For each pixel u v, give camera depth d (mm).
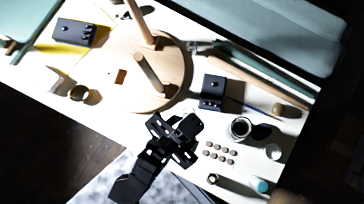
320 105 1731
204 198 1781
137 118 1254
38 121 1947
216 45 1310
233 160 1246
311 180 1990
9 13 1283
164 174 1260
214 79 1264
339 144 1663
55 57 1280
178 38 1335
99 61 1268
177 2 1424
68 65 1277
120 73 1264
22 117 1945
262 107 1299
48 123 1948
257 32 1347
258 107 1298
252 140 1268
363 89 2141
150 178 718
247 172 1241
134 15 1017
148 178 719
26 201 1851
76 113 1241
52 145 1924
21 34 1269
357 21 1586
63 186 1881
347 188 1620
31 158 1901
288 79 1306
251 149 1261
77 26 1268
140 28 1117
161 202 1238
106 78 1236
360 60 1541
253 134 1255
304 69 1409
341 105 2106
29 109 1958
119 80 1258
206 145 1245
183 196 1248
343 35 1332
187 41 1335
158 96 1246
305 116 1305
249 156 1254
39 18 1287
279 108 1263
